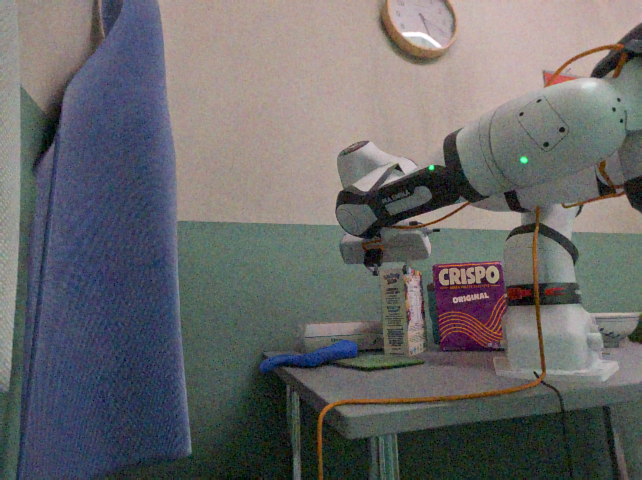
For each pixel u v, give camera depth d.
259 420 1.032
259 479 0.804
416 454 1.131
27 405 0.406
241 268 1.096
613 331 0.860
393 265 1.228
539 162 0.421
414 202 0.544
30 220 0.456
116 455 0.516
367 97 1.326
